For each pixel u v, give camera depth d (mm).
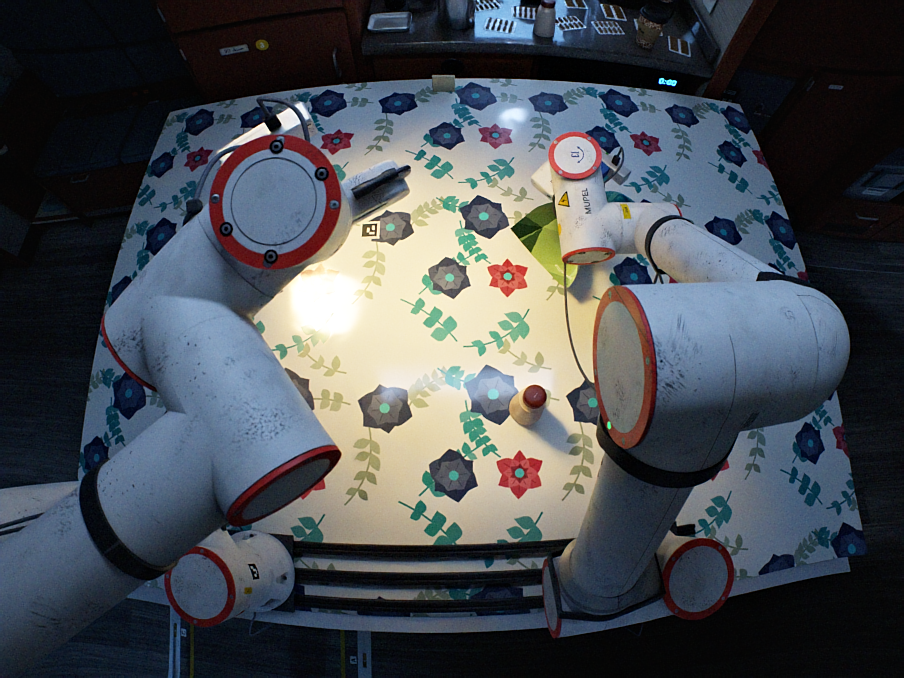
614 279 944
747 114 1451
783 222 1006
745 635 1386
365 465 822
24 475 1574
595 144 643
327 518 789
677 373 269
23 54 1481
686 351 270
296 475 246
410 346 896
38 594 194
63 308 1846
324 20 1034
